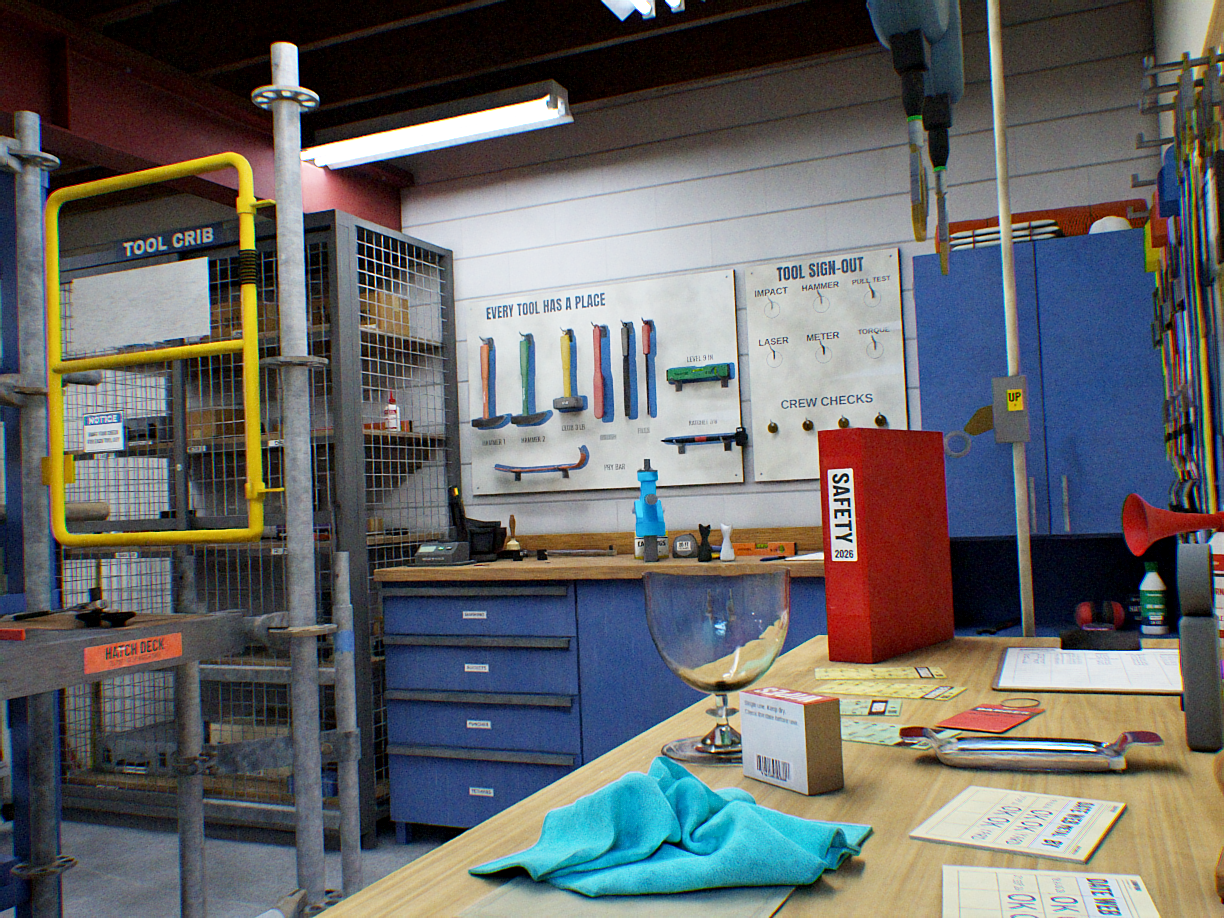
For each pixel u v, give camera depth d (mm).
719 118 3847
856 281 3622
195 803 2200
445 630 3569
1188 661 864
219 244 3834
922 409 3120
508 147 4190
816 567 3037
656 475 3392
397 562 4367
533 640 3408
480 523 3820
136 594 4935
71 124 2895
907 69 1244
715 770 867
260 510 2051
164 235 3927
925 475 1515
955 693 1139
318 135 3805
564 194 4090
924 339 3121
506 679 3474
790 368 3708
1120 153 3324
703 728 1026
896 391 3564
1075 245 2963
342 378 3607
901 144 3590
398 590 3615
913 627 1458
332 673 2339
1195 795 744
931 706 1083
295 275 2038
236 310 4099
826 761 793
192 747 2203
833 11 3328
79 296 2254
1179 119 1649
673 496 3894
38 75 2883
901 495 1452
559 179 4099
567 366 3993
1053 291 2984
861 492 1369
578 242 4063
